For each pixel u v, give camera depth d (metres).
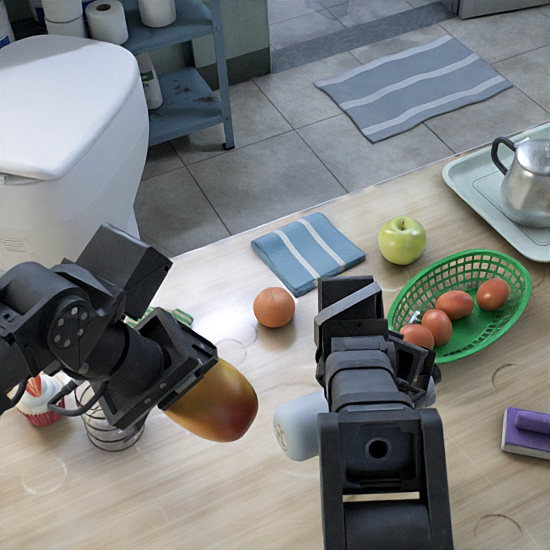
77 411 0.745
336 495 0.570
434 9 3.377
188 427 0.878
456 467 1.106
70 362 0.667
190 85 2.831
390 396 0.631
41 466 1.131
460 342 1.248
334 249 1.385
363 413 0.607
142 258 0.708
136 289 0.718
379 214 1.450
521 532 1.040
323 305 0.871
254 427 1.161
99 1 2.398
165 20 2.465
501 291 1.253
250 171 2.725
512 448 1.108
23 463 1.136
